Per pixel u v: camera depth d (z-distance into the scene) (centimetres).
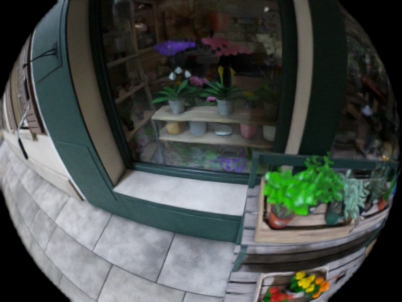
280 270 85.2
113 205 137.4
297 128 67.5
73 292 60.7
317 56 40.7
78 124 87.2
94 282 84.0
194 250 120.5
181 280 98.1
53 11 37.8
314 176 47.1
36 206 143.1
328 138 56.0
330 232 40.3
